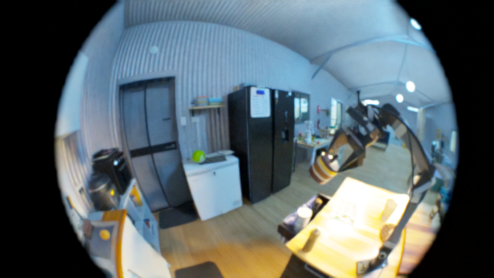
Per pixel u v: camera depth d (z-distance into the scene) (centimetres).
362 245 29.0
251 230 137.7
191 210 164.0
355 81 450.3
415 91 222.7
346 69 341.1
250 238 124.8
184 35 117.8
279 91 166.3
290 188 229.6
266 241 119.7
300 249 38.2
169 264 66.9
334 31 155.1
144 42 83.5
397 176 186.7
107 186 43.6
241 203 183.4
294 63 266.5
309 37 194.9
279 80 248.0
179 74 136.1
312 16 125.8
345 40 176.5
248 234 131.1
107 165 54.2
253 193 176.2
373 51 177.6
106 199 38.4
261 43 200.2
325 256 31.5
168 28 96.5
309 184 237.0
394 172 209.2
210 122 183.7
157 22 77.9
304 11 115.9
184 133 163.1
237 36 169.3
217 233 129.4
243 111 155.7
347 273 19.2
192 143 172.5
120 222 32.8
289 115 188.4
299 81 291.4
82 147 27.7
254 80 214.2
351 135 32.0
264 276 73.3
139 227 69.9
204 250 100.6
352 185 77.4
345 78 431.3
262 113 155.4
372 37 123.0
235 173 165.8
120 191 64.0
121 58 67.7
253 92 141.0
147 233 82.8
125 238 29.1
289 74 263.1
